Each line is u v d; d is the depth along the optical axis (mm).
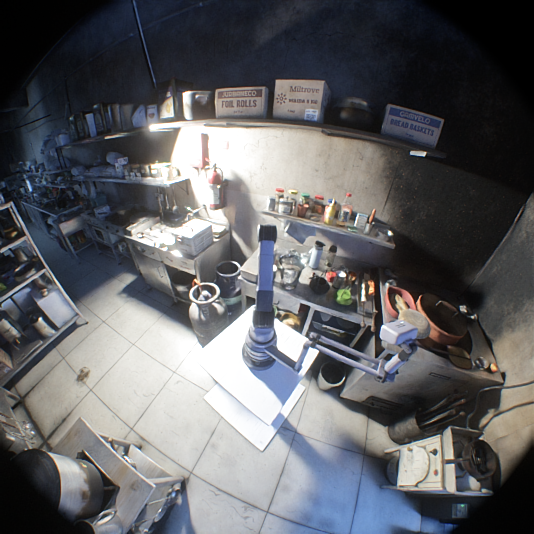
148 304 2201
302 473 1061
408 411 1242
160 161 1837
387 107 764
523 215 818
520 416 526
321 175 1374
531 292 700
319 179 1398
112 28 1029
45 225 3079
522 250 812
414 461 803
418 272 1465
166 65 1200
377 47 743
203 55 1087
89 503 351
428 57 659
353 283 1453
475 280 1252
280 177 1505
